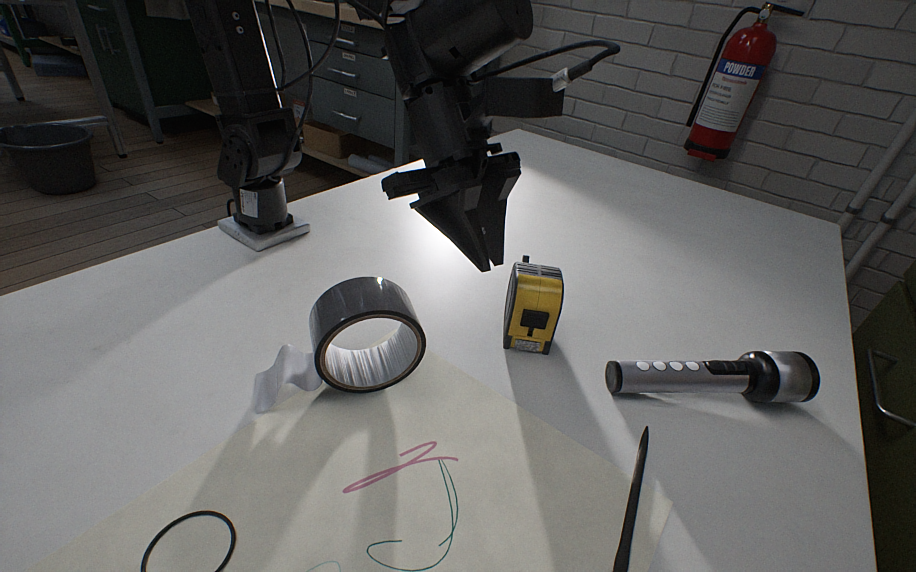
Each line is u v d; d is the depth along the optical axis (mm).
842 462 395
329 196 706
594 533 314
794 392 415
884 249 1509
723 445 394
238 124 486
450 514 313
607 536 314
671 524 327
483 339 470
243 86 463
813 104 1445
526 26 317
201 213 2046
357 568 278
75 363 380
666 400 430
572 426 390
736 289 624
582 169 971
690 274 643
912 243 1462
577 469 355
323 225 628
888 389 573
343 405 378
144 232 1860
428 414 381
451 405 392
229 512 296
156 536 276
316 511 303
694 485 357
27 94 3087
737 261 696
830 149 1471
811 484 371
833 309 611
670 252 693
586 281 592
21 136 2009
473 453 355
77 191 2047
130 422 341
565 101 1876
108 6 2461
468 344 461
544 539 307
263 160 494
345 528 297
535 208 767
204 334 426
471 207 356
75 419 337
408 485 327
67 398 351
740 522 335
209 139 2816
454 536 301
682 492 350
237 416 357
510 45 316
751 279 653
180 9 2517
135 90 2709
